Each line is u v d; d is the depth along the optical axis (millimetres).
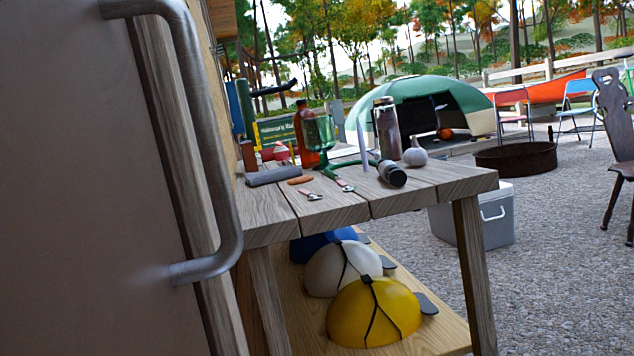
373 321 971
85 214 188
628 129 2538
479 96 6650
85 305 169
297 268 1561
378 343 971
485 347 872
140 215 275
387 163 859
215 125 314
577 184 3677
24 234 137
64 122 188
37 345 130
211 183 317
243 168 1697
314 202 820
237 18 37075
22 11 171
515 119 5559
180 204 393
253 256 755
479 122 6590
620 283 1982
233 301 500
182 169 419
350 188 878
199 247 431
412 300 1020
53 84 185
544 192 3631
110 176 233
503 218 2620
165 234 333
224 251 325
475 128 6573
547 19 40574
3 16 155
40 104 168
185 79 305
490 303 861
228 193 321
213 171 315
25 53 165
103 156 229
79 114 208
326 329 1046
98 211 204
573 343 1627
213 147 313
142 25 395
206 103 309
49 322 140
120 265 218
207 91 310
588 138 5652
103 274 194
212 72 1422
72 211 176
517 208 3347
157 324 259
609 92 2586
